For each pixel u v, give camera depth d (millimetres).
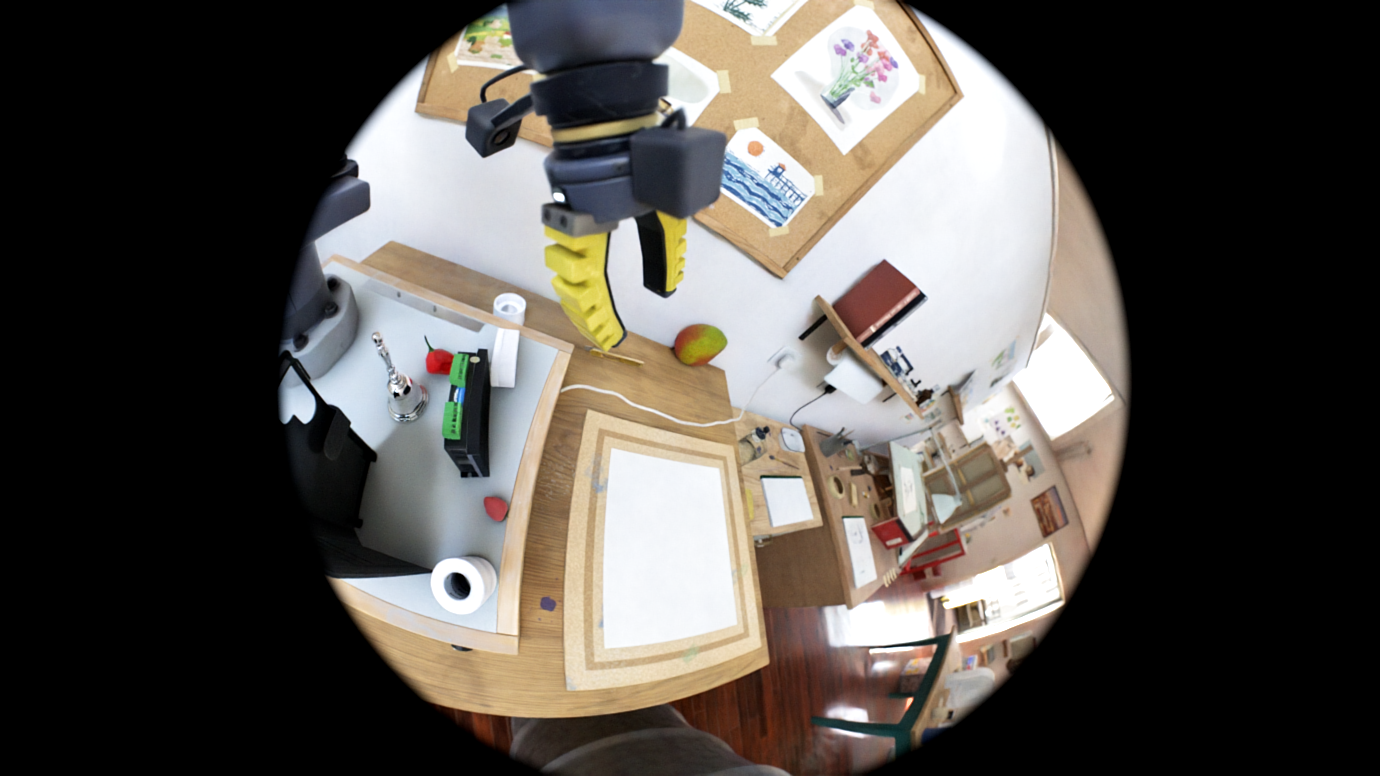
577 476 331
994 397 2369
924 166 309
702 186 63
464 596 97
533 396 289
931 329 705
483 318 292
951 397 1121
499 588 145
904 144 275
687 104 260
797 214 424
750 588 365
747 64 205
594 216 72
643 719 288
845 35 134
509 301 398
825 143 308
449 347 237
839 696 806
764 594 893
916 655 1336
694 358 598
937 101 181
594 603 234
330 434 56
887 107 227
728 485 489
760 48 180
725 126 294
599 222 75
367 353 145
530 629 173
